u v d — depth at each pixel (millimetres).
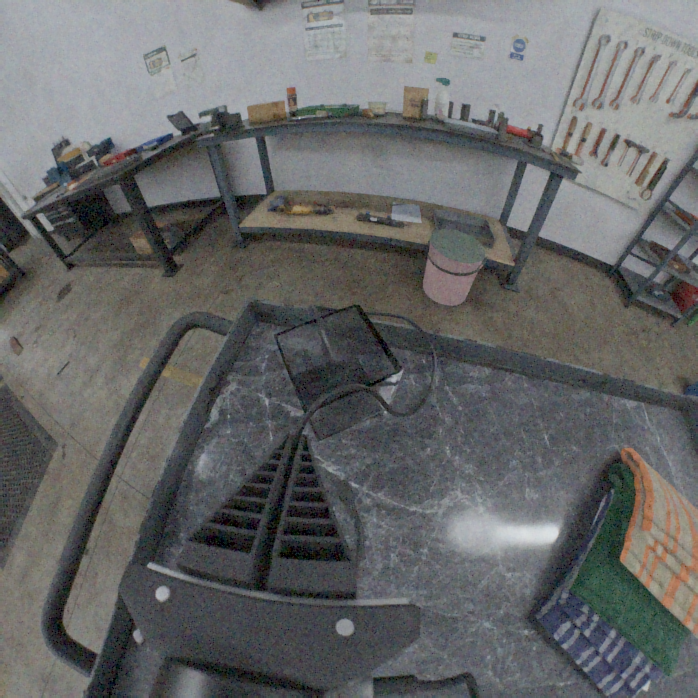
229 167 2042
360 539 189
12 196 2669
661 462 181
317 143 1741
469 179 1665
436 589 161
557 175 884
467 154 1503
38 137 1614
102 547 745
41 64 936
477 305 1472
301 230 1703
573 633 102
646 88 586
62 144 1720
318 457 237
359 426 252
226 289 1628
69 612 532
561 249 1796
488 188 1665
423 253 1755
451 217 1680
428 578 168
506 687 97
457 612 146
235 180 2163
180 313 1537
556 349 1275
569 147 1106
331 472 229
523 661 107
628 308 1465
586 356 1234
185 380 1260
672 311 1241
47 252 2782
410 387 273
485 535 184
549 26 608
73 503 840
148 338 1438
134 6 741
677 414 209
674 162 782
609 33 490
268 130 1096
